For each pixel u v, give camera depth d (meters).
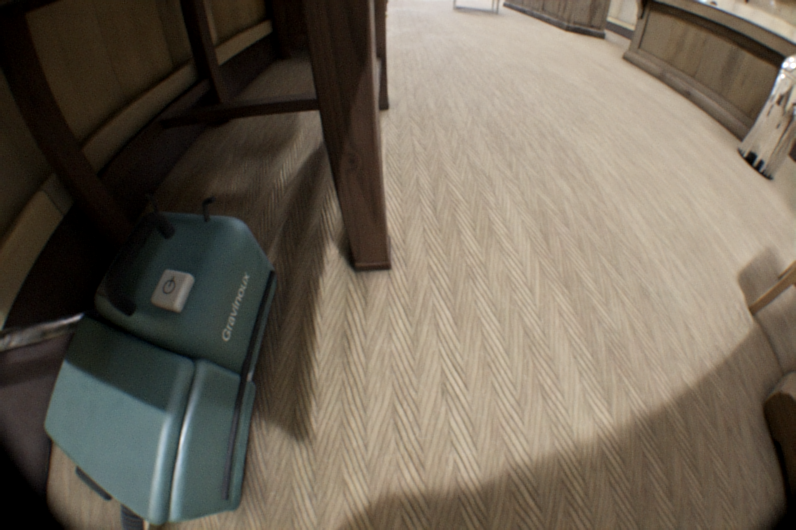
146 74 0.593
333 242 0.562
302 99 0.634
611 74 1.675
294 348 0.388
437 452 0.279
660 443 0.225
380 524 0.191
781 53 0.650
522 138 0.894
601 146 0.888
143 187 0.590
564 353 0.386
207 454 0.161
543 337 0.412
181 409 0.159
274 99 0.640
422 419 0.317
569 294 0.473
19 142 0.184
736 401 0.218
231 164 0.755
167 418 0.140
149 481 0.081
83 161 0.319
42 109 0.201
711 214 0.624
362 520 0.193
